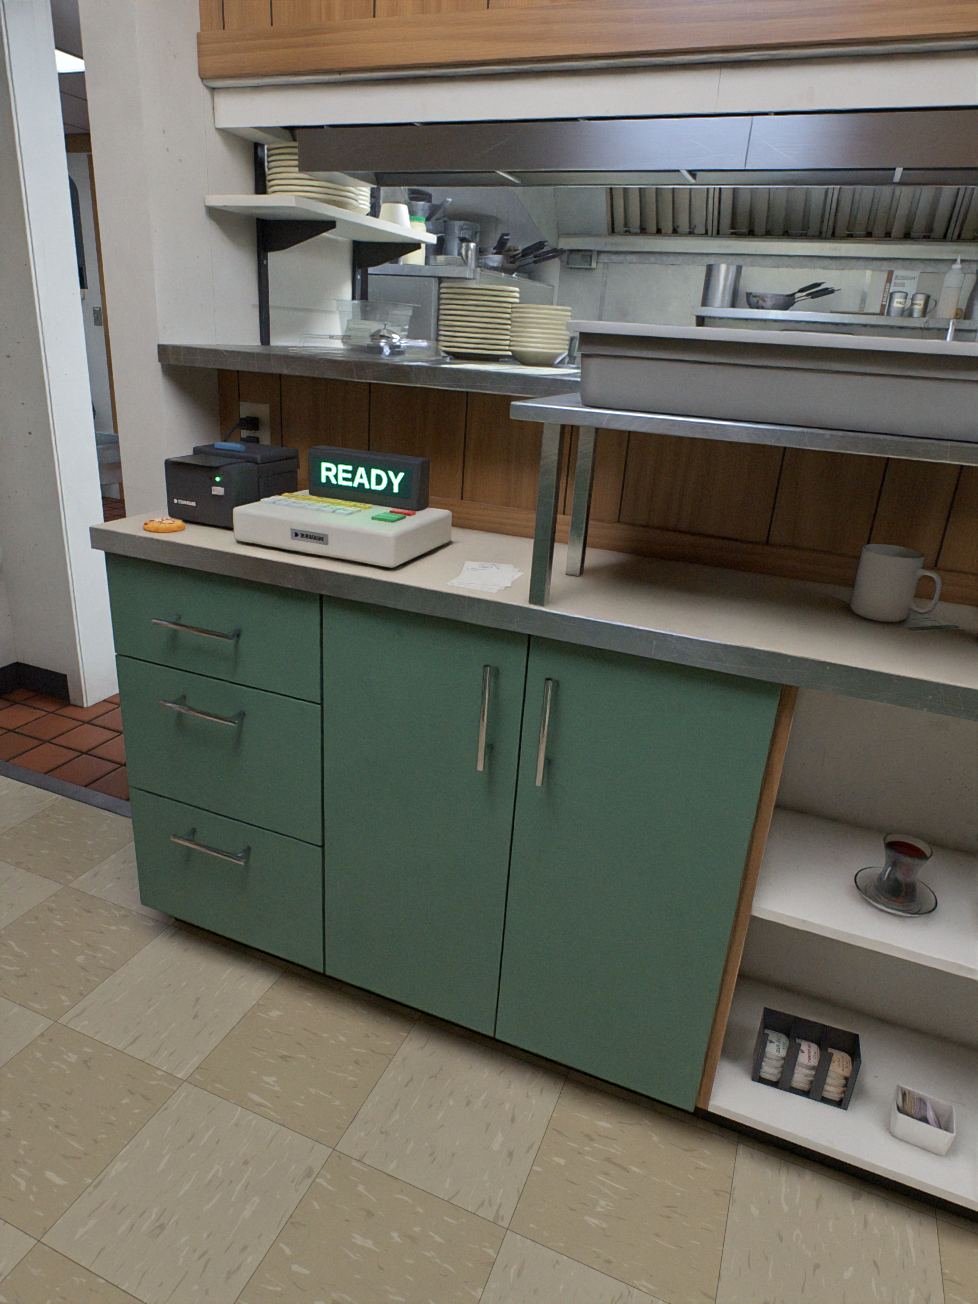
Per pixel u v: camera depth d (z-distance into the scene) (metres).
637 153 1.232
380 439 1.611
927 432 0.860
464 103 1.384
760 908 1.220
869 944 1.171
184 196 1.537
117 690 2.919
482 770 1.297
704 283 3.740
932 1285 1.218
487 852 1.343
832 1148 1.286
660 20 1.210
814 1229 1.285
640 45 1.230
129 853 2.068
